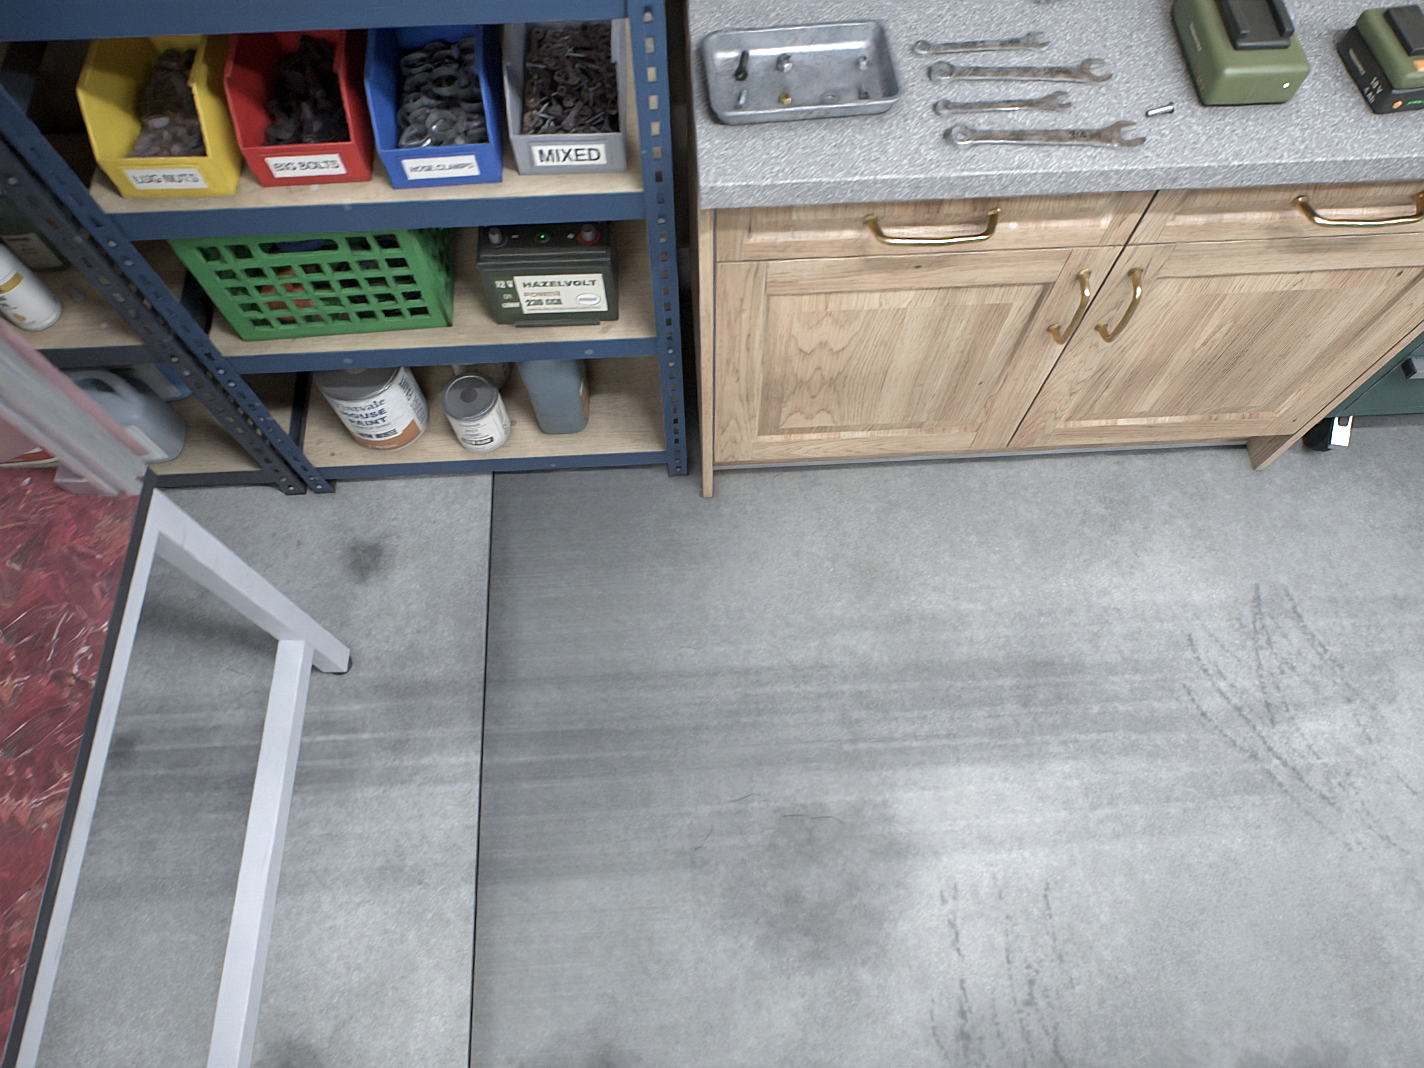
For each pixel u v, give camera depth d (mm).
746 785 1717
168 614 1844
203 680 1792
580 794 1710
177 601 1854
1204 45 1126
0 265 1371
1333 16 1208
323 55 1289
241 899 1432
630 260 1588
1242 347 1546
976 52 1181
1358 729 1759
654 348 1555
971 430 1752
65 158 1622
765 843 1677
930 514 1932
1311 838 1683
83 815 1022
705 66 1132
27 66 1171
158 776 1721
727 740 1749
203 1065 1539
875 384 1587
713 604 1854
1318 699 1782
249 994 1383
